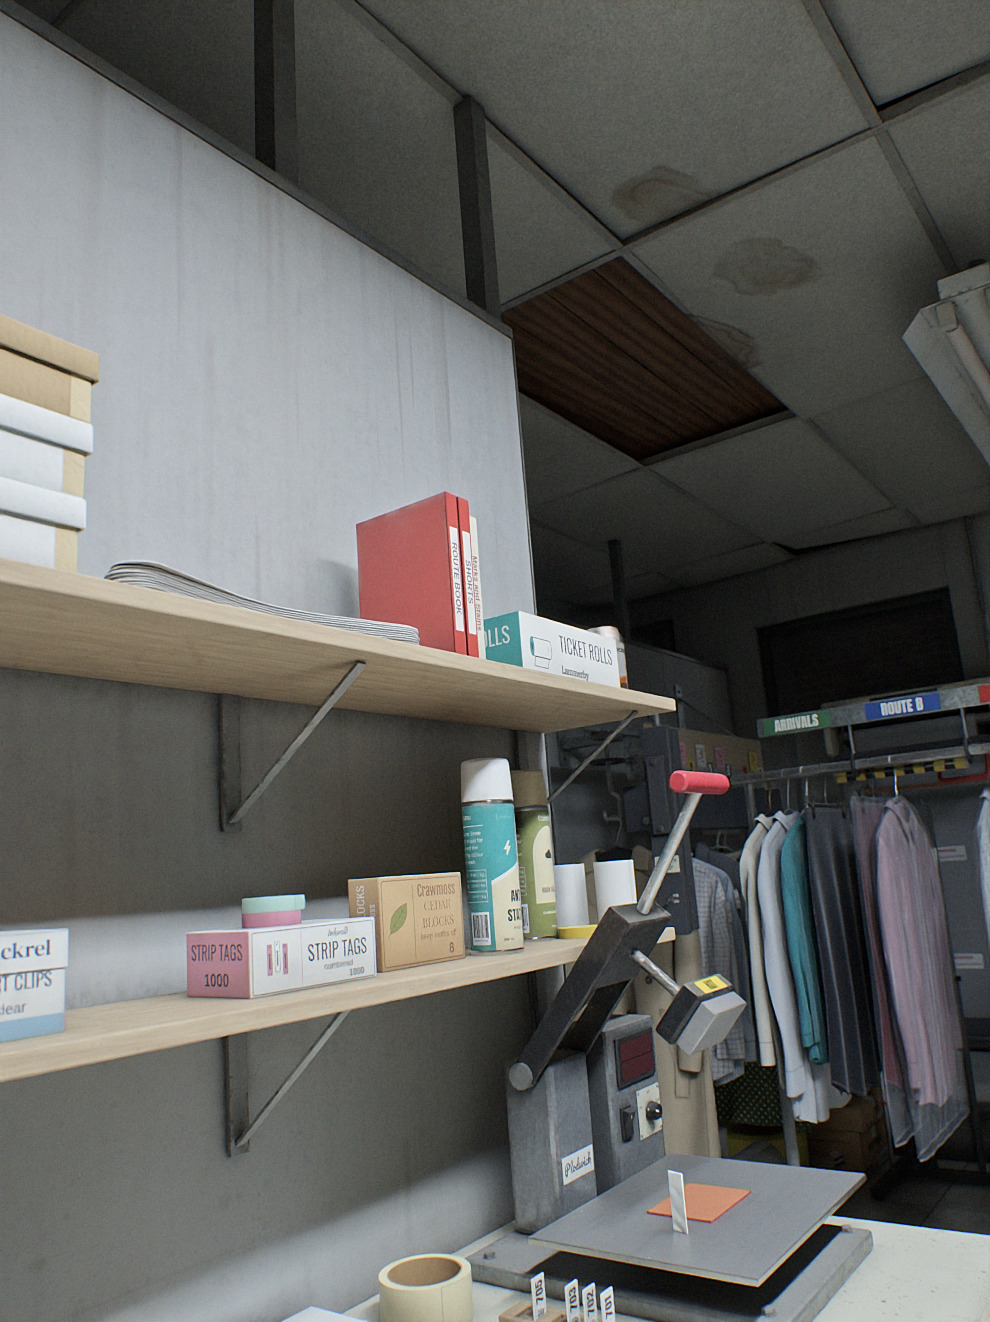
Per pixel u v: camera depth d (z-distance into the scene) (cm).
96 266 106.3
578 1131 123.0
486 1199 128.8
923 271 248.5
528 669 116.0
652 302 270.2
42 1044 67.2
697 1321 95.9
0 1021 69.8
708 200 220.0
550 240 227.6
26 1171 83.1
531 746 156.9
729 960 320.8
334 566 128.0
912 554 458.6
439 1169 122.9
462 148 182.2
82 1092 88.4
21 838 88.4
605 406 330.0
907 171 211.9
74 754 94.1
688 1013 110.3
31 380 73.0
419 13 163.2
